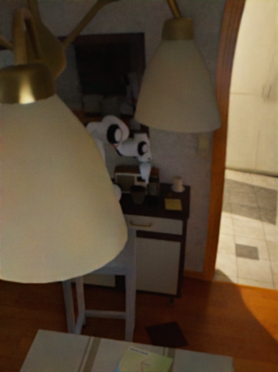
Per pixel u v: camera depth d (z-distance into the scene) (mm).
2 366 2942
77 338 1964
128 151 2285
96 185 313
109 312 2962
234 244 3570
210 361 1752
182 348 2817
